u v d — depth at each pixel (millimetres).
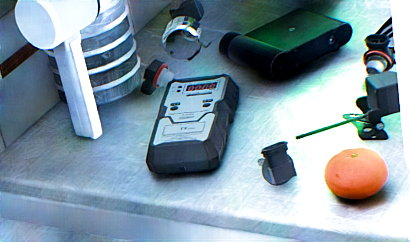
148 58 1291
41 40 1080
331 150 1016
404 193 929
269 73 1150
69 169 1113
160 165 1046
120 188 1055
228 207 979
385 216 908
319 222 925
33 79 1308
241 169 1028
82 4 1072
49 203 1112
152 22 1380
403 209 910
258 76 1180
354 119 1028
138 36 1354
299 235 940
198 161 1032
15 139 1296
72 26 1071
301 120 1077
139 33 1361
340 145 1020
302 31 1176
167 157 1040
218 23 1325
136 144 1121
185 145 1031
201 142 1026
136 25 1472
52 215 1120
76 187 1079
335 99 1095
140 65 1281
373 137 1017
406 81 900
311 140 1040
